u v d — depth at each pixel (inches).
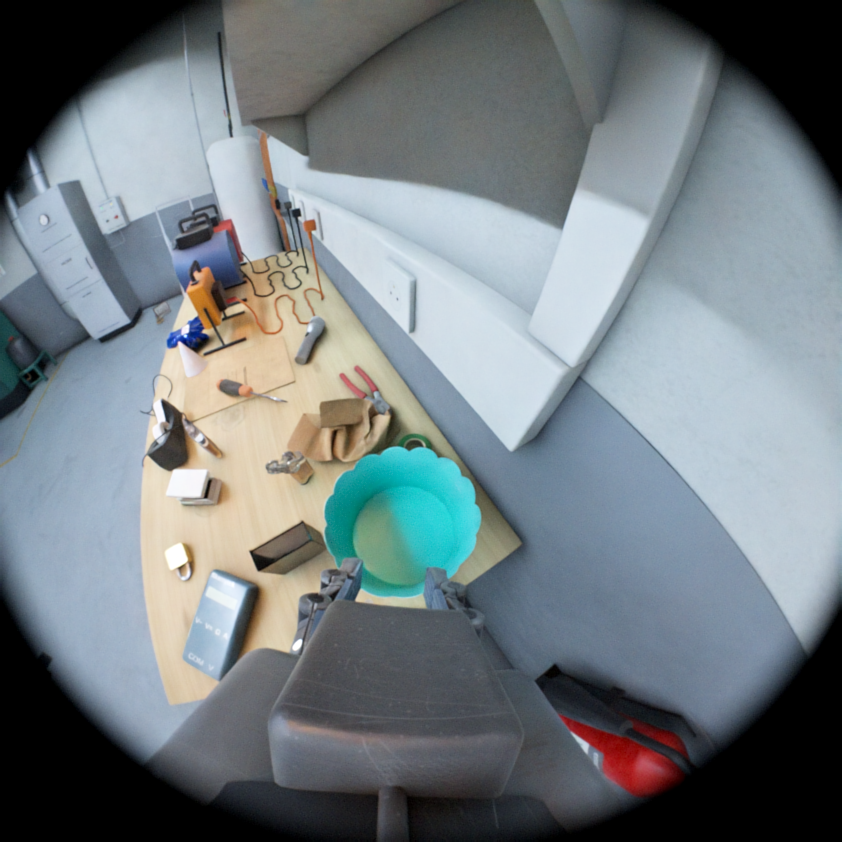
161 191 70.31
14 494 28.66
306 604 3.39
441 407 18.35
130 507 40.34
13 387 45.21
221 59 38.31
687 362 4.64
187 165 69.80
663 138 2.42
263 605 11.24
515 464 12.80
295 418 20.03
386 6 3.65
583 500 9.23
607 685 10.10
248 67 6.51
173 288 104.04
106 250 66.52
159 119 47.77
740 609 3.56
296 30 4.40
